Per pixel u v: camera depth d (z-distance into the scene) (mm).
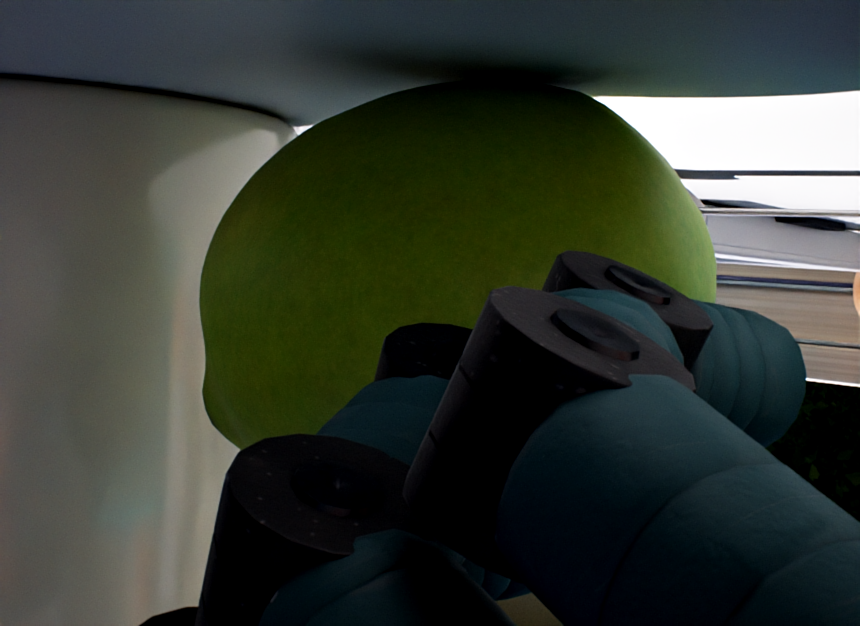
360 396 122
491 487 88
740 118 241
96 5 170
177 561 262
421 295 179
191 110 260
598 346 89
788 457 3396
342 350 180
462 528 89
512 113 193
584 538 80
